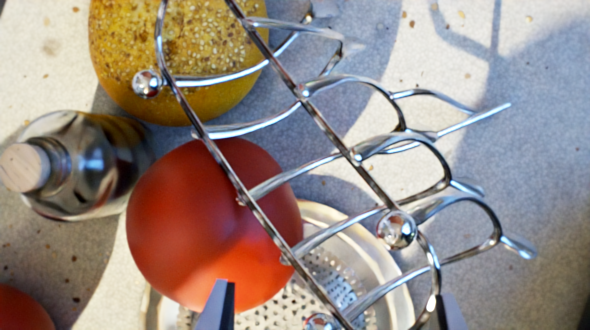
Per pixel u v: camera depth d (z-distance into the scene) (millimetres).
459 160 389
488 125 387
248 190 330
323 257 391
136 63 362
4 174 298
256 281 333
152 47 359
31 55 398
